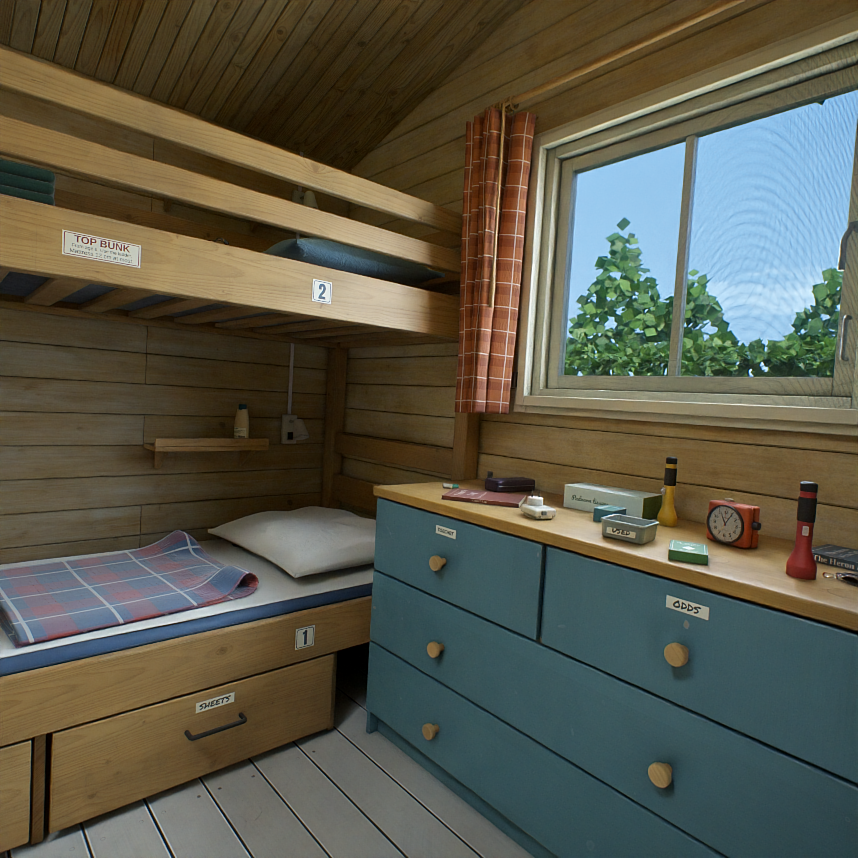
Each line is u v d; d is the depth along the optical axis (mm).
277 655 1584
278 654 1586
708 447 1439
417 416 2297
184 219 2219
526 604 1272
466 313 1812
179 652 1407
